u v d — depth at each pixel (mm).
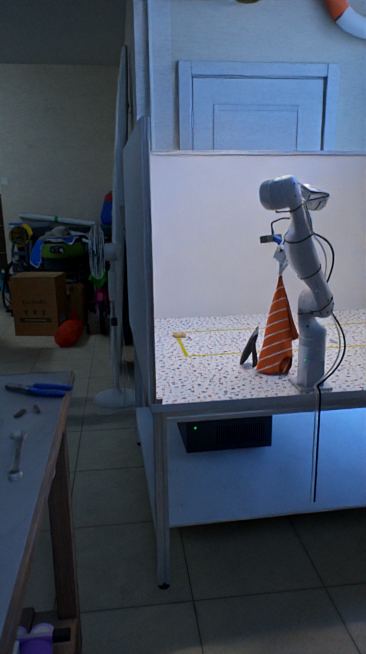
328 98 3059
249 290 2899
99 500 2445
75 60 5753
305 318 1781
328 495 2048
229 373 1981
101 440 3040
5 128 6021
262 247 2849
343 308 3014
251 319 2821
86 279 6230
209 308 2888
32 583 1929
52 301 5202
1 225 7636
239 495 2054
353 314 2910
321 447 2433
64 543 1514
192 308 2873
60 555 1523
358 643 1659
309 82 3039
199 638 1683
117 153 3578
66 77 5969
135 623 1744
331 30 2980
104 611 1796
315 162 2779
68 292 5854
